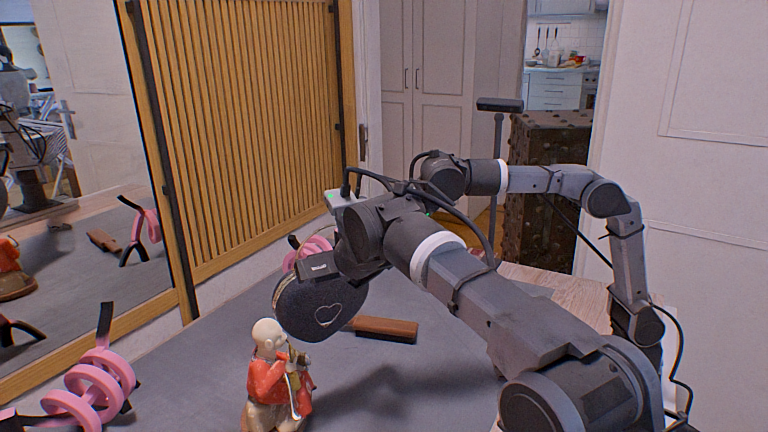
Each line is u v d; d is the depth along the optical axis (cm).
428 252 42.2
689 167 129.4
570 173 75.6
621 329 90.0
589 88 531.0
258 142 151.7
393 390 98.6
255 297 133.1
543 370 32.3
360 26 174.8
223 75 134.8
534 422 30.5
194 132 129.5
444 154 77.5
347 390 98.9
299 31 159.6
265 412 85.7
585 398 30.0
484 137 364.8
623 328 90.0
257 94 147.2
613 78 133.9
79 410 76.0
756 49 113.8
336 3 167.4
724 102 120.5
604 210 76.3
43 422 77.7
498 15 346.8
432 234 43.2
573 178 75.8
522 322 34.4
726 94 119.8
